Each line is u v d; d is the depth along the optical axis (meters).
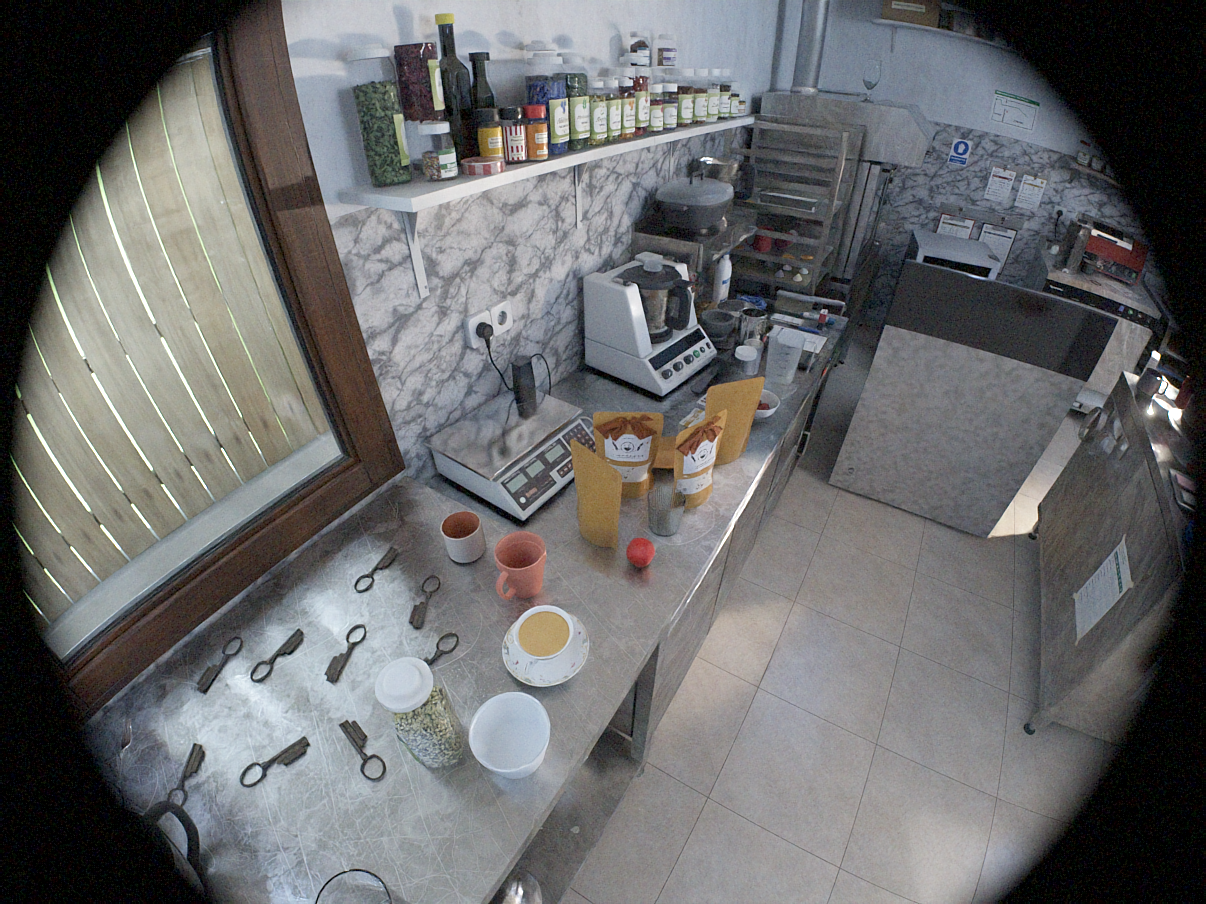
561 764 0.746
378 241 0.966
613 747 1.451
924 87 2.852
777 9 2.143
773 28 2.181
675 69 1.374
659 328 1.639
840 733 1.609
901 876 1.268
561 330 1.620
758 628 1.922
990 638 1.848
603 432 1.171
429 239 1.069
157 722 0.759
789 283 2.230
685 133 1.437
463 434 1.279
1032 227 2.958
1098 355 1.572
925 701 1.675
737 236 1.922
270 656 0.863
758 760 1.554
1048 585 1.784
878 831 1.371
